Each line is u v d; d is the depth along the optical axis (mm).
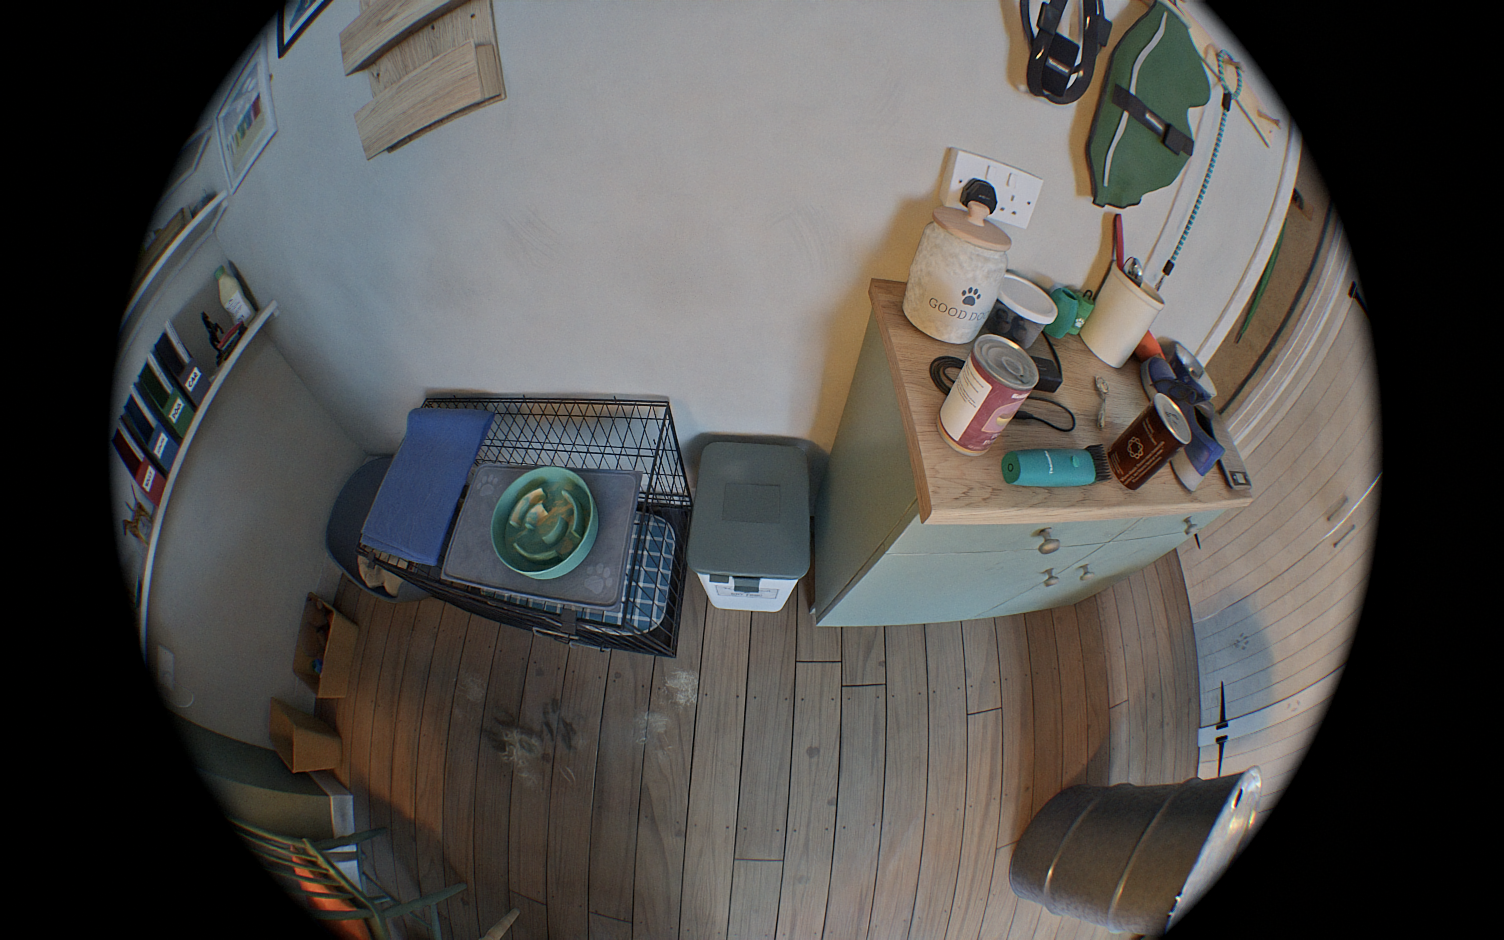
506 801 685
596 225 529
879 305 541
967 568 552
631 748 843
